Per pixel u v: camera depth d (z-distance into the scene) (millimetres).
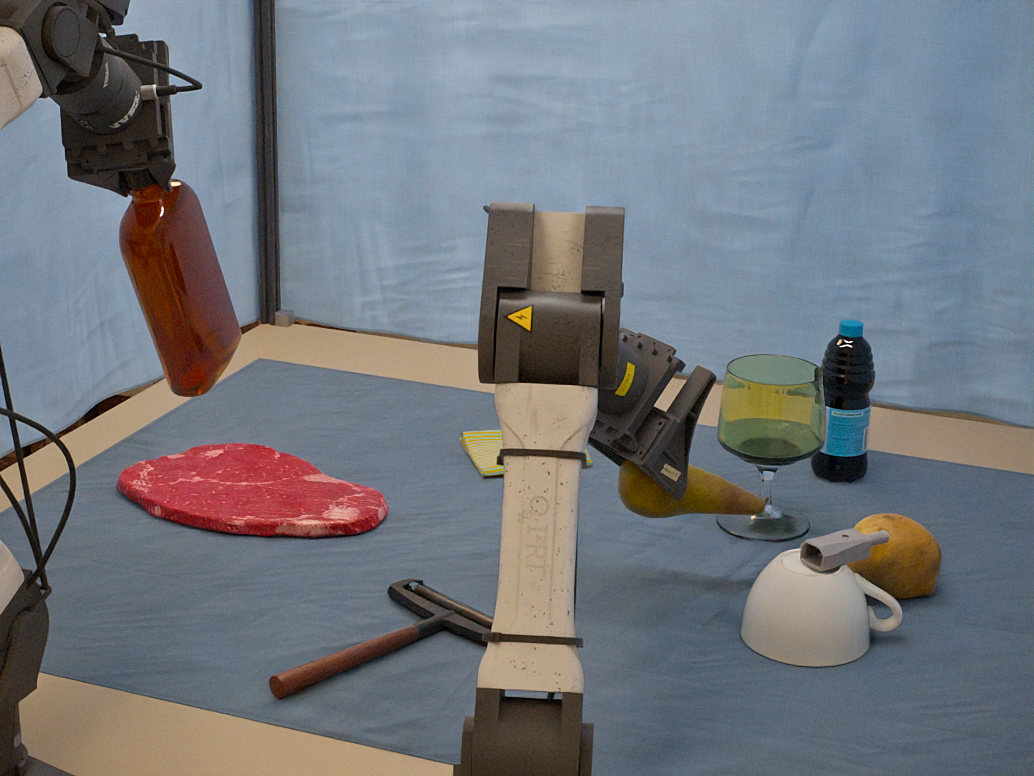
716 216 2126
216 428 1999
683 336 2194
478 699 1136
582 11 2111
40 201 1891
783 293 2121
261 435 1982
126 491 1802
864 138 2043
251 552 1698
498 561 1692
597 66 2127
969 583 1672
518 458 1166
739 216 2115
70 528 1738
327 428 2007
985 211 2025
